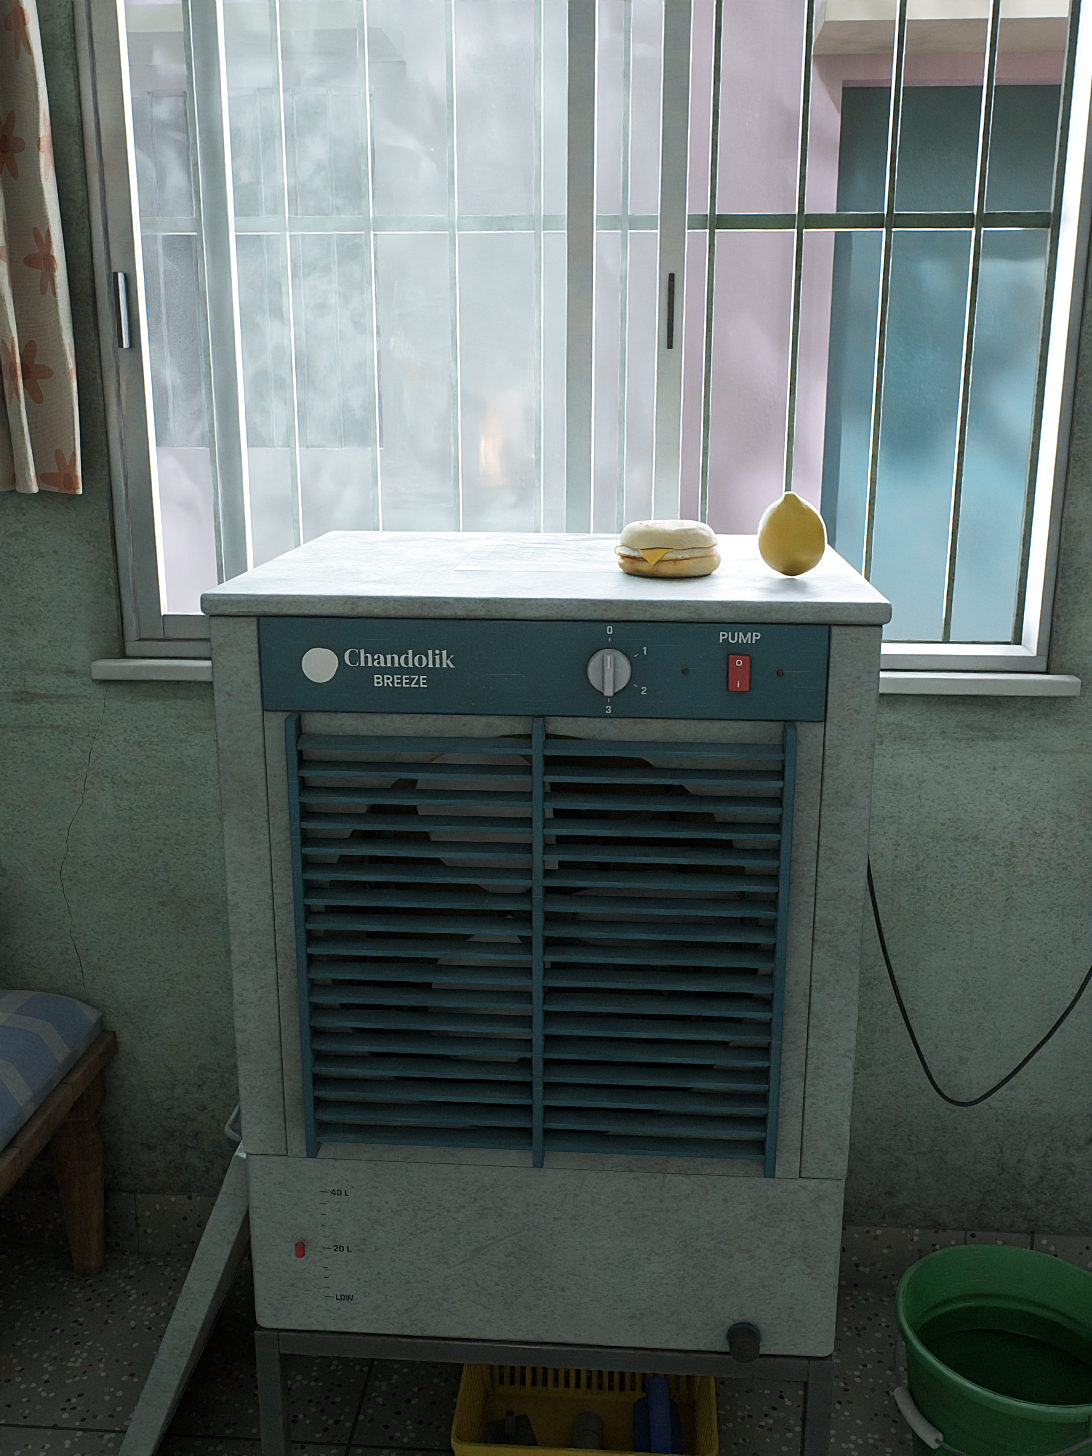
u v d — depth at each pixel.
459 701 1.157
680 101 1.583
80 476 1.654
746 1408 1.682
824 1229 1.267
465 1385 1.575
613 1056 1.210
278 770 1.189
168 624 1.762
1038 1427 1.356
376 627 1.145
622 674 1.127
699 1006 1.197
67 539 1.721
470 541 1.514
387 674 1.155
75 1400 1.693
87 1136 1.873
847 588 1.179
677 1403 1.684
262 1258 1.320
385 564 1.326
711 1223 1.274
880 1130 1.852
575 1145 1.239
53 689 1.775
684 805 1.146
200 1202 1.951
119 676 1.732
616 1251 1.289
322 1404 1.688
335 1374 1.738
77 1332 1.814
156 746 1.785
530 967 1.213
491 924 1.194
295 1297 1.329
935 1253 1.577
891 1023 1.810
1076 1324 1.552
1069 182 1.582
